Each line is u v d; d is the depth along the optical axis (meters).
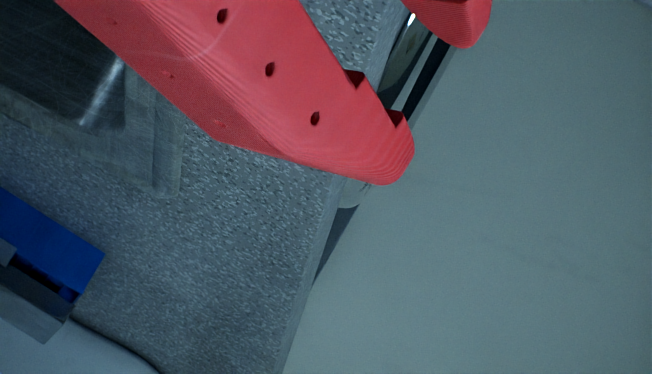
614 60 2.047
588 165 1.991
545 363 1.893
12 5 1.053
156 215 1.098
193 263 1.143
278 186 0.956
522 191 1.968
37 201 1.198
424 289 1.910
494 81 2.017
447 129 1.987
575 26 2.058
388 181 0.201
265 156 0.928
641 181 1.991
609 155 1.999
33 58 1.043
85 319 1.406
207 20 0.166
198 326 1.262
